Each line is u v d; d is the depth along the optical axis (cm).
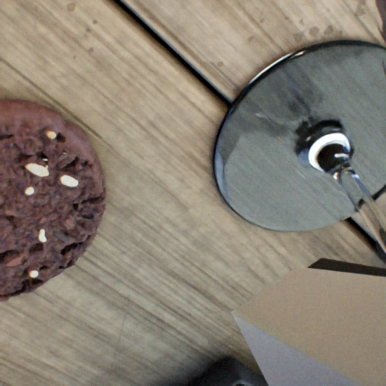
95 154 31.4
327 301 5.0
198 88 31.5
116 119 31.3
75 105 30.4
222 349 40.2
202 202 34.7
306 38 31.3
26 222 31.5
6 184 30.3
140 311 37.3
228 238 36.2
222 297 38.2
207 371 40.6
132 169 32.8
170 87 31.1
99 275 35.4
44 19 28.2
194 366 40.4
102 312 36.7
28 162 29.9
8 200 30.7
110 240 34.5
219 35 30.3
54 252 32.9
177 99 31.5
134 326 37.7
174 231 35.1
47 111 29.8
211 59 30.8
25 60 28.9
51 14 28.1
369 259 39.4
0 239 31.6
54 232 32.1
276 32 30.8
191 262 36.4
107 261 35.1
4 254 32.2
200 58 30.6
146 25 30.7
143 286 36.5
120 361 38.8
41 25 28.3
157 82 30.8
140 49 29.8
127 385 39.9
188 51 30.3
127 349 38.5
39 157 30.2
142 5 28.8
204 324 38.9
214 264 36.9
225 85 31.6
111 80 30.2
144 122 31.7
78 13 28.4
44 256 32.8
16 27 28.1
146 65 30.3
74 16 28.4
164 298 37.2
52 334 36.7
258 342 5.4
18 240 31.8
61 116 30.3
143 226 34.5
